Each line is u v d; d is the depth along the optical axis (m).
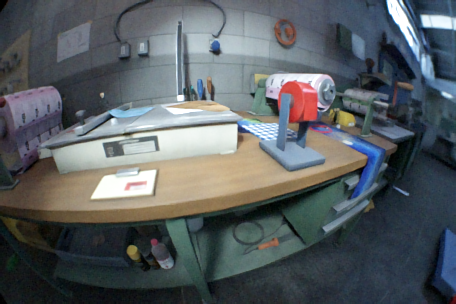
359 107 0.967
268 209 1.158
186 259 0.374
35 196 0.178
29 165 0.274
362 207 0.662
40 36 0.295
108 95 0.745
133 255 0.560
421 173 1.699
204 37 0.793
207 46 0.825
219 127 0.406
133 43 0.671
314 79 0.487
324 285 0.677
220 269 0.716
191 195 0.274
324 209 0.548
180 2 0.641
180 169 0.355
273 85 0.731
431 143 2.593
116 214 0.227
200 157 0.413
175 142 0.385
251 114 0.934
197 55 0.832
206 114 0.438
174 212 0.264
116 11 0.525
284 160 0.360
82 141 0.293
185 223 0.314
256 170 0.357
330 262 0.827
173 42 0.752
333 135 0.623
